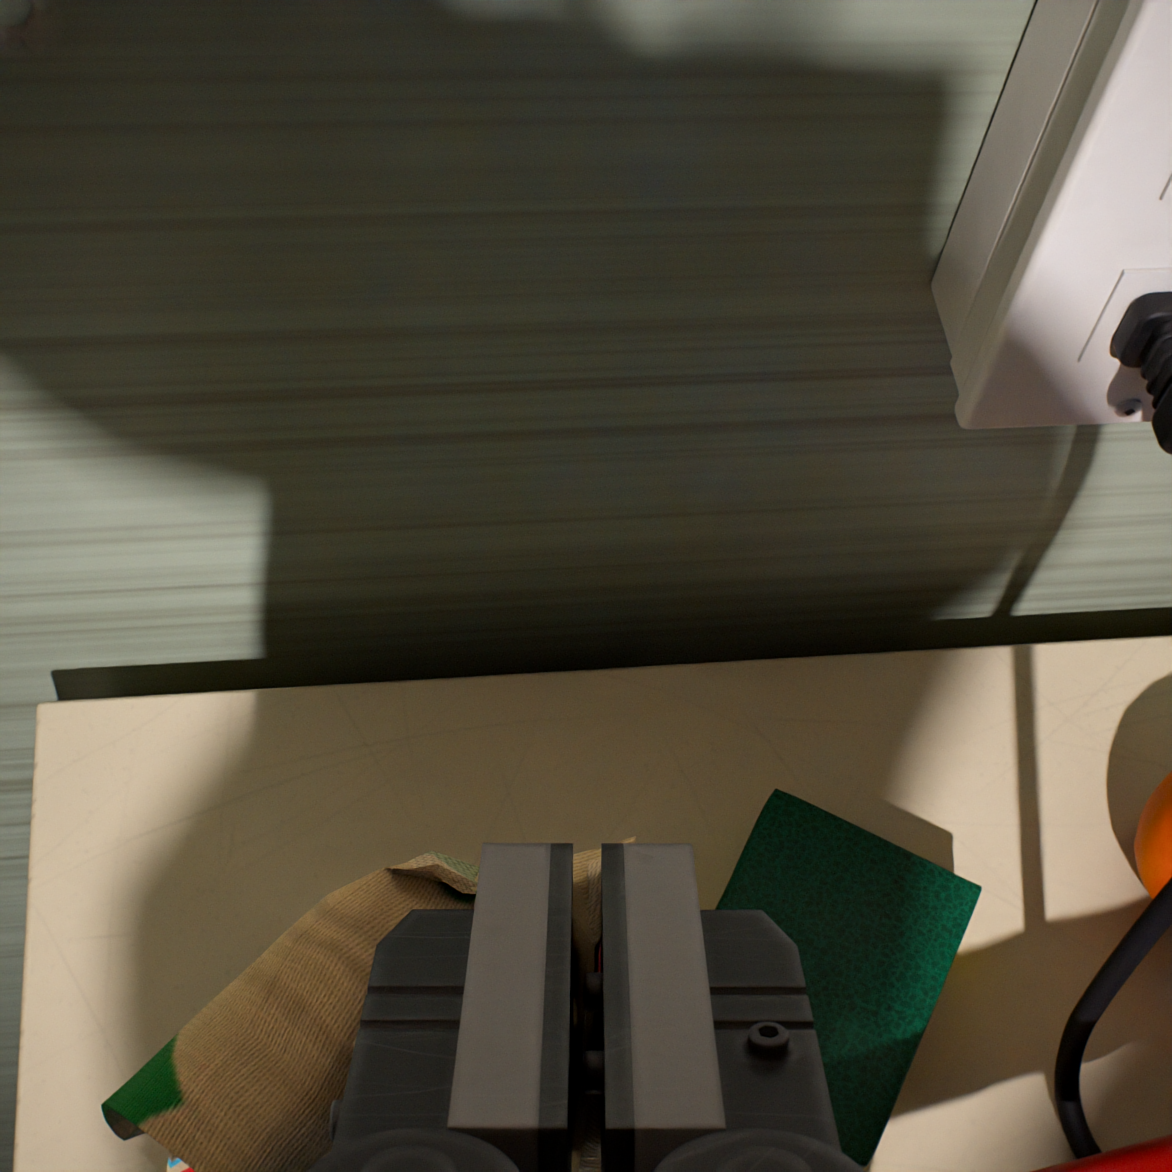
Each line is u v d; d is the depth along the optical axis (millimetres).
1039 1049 438
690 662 533
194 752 461
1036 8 328
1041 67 327
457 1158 92
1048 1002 445
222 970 430
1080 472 469
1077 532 495
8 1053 757
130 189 343
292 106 330
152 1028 421
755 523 471
